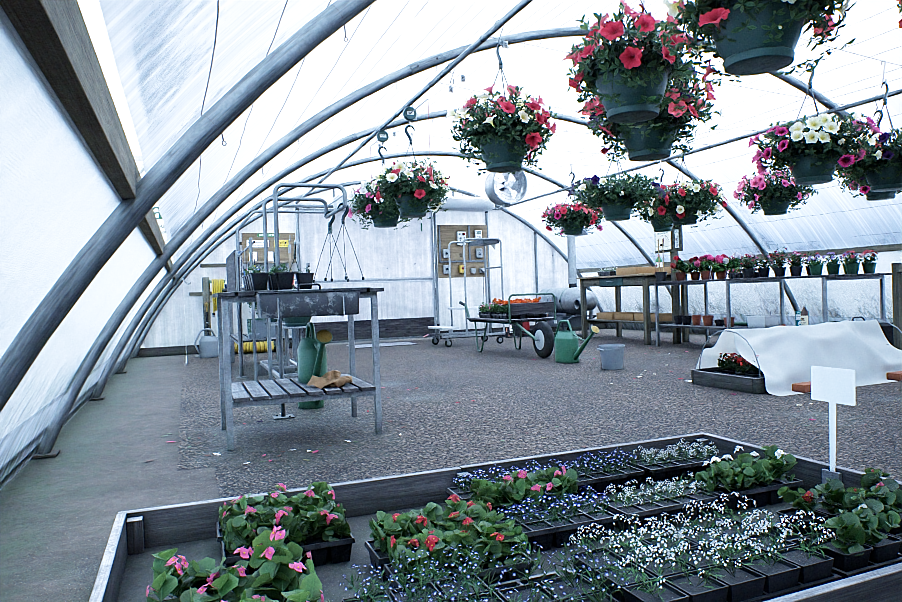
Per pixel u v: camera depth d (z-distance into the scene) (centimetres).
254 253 933.1
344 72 298.6
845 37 437.2
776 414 361.9
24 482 274.4
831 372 202.8
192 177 229.3
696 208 518.7
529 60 491.8
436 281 1033.2
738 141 621.2
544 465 229.6
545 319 727.9
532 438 326.2
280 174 556.5
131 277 310.6
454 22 331.9
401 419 387.3
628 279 837.9
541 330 695.4
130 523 179.4
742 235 763.0
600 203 493.4
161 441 348.2
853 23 419.2
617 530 186.0
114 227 152.1
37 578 176.9
